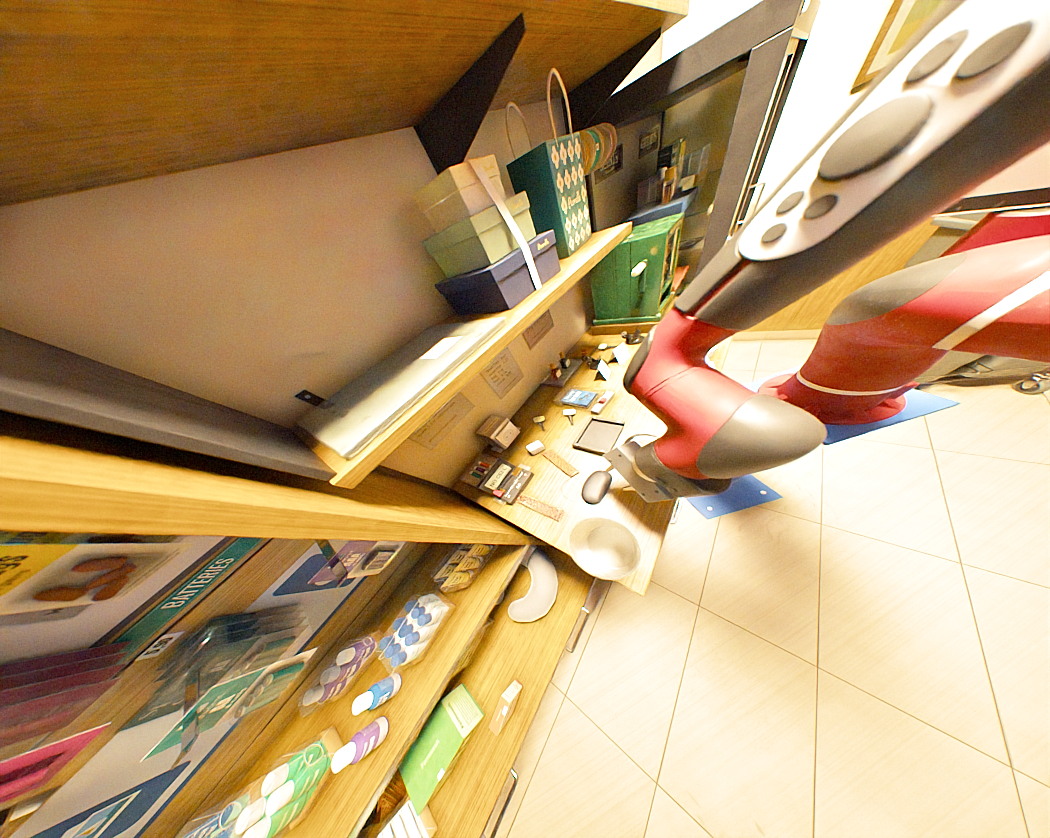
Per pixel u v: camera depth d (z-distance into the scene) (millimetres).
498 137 481
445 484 683
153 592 312
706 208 1240
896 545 846
